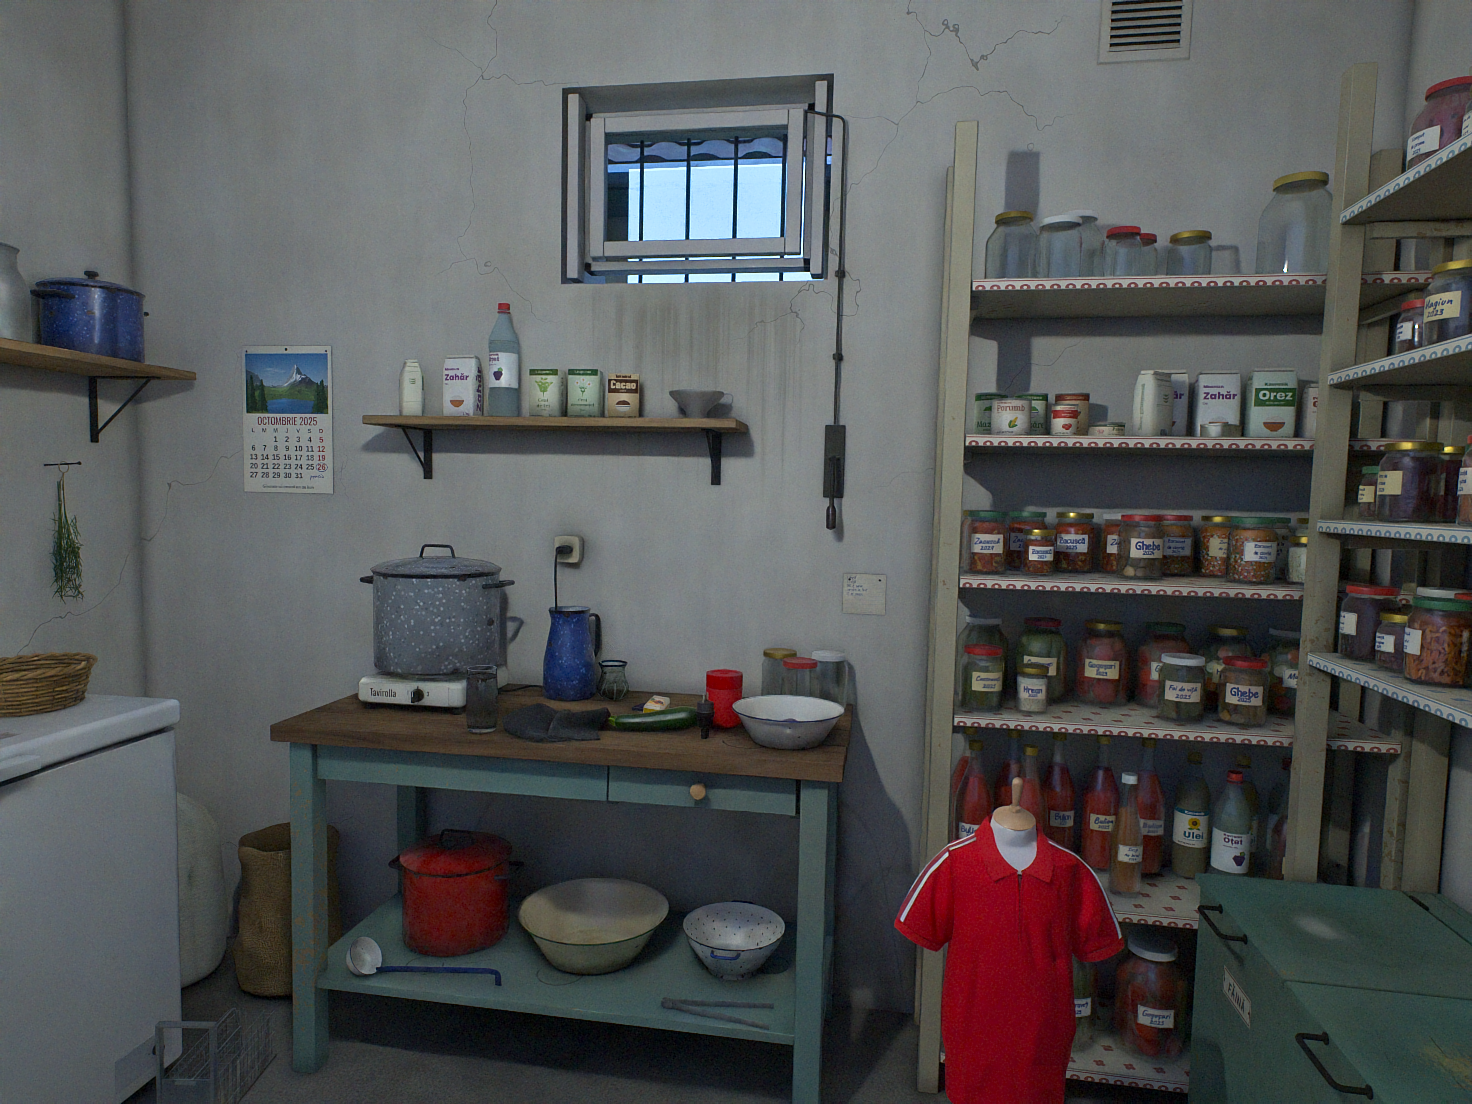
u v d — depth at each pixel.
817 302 2.293
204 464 2.614
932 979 2.050
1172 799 2.238
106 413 2.534
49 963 1.740
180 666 2.675
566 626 2.304
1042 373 2.217
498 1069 2.122
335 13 2.449
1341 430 1.782
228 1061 2.123
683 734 2.015
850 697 2.352
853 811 2.372
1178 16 2.110
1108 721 1.967
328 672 2.596
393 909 2.426
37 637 2.352
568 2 2.343
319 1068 2.106
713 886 2.451
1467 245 1.725
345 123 2.468
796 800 1.886
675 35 2.304
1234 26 2.093
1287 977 1.472
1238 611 2.182
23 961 1.687
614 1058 2.171
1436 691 1.458
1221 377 2.064
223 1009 2.341
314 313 2.523
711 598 2.395
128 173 2.580
